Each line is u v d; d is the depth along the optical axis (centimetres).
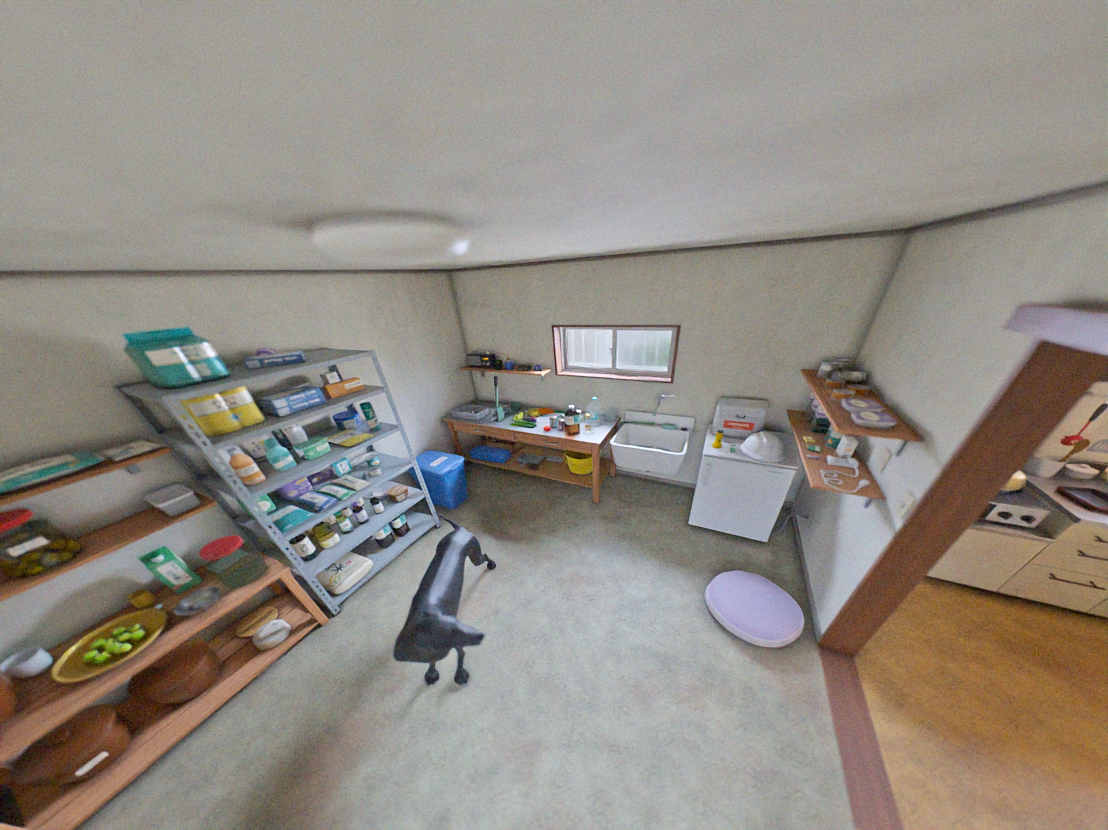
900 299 158.1
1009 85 29.1
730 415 220.7
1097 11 20.6
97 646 132.1
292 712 152.8
